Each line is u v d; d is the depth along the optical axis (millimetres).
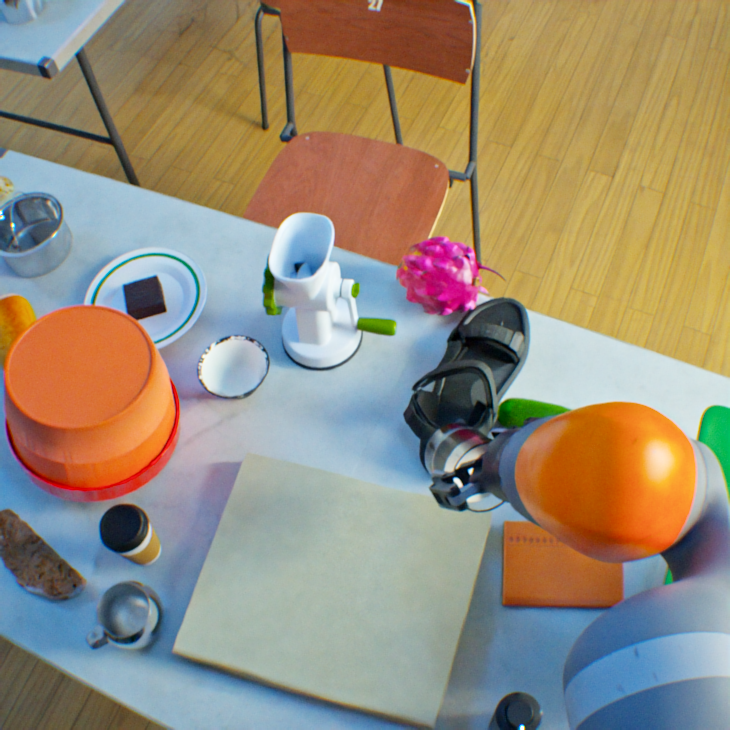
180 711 1077
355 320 1268
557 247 2290
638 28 2705
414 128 2539
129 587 1118
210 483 1231
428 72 1745
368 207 1829
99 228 1480
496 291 2236
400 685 1043
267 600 1108
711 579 607
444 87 2617
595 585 1103
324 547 1137
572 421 675
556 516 663
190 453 1256
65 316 1178
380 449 1236
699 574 630
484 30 2739
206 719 1069
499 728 894
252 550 1143
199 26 2869
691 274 2217
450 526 1138
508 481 777
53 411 1089
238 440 1261
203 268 1417
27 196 1429
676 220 2306
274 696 1079
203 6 2925
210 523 1202
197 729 1064
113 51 2849
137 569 1176
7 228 1459
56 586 1155
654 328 2147
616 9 2759
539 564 1124
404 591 1100
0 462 1273
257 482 1190
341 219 1819
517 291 2232
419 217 1803
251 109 2636
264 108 2503
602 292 2210
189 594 1154
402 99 2604
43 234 1485
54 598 1145
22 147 2657
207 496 1222
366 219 1814
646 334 2140
